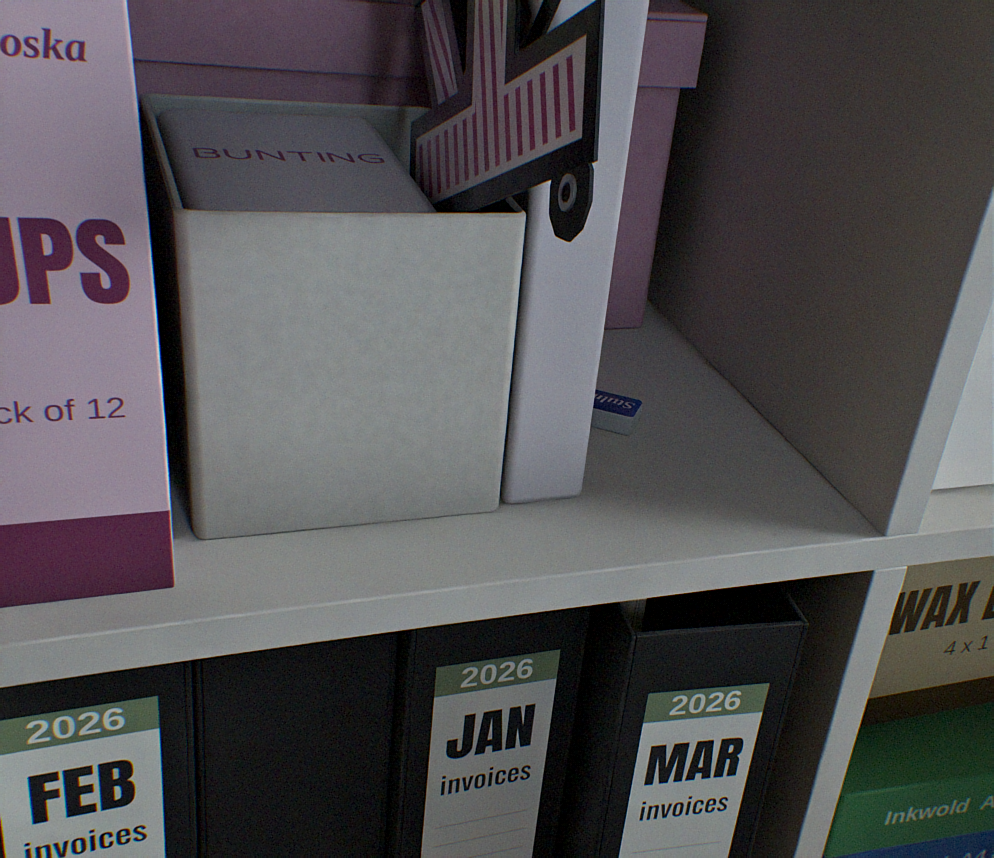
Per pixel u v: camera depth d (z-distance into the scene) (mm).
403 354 411
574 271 421
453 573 424
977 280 426
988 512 505
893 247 458
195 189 388
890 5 452
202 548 420
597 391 536
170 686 447
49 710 434
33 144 318
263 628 398
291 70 501
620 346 608
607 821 510
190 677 448
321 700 480
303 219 376
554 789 537
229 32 487
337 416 415
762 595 515
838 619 514
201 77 496
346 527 441
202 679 455
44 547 376
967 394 488
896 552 485
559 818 570
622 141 402
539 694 503
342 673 477
